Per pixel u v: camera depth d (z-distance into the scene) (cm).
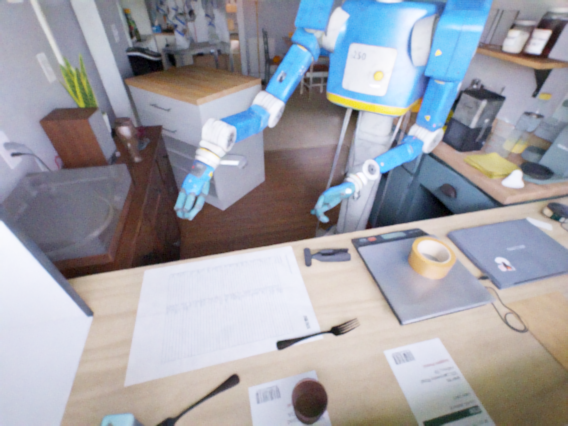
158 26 408.7
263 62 523.1
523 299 71.1
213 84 194.5
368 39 83.7
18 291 55.4
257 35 473.2
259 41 499.2
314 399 52.5
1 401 51.4
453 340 62.7
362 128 119.7
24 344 59.4
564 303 70.5
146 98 199.4
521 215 98.0
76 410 50.9
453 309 64.3
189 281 73.1
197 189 67.8
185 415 50.7
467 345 61.9
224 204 232.2
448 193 128.5
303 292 71.4
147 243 112.1
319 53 101.6
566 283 75.7
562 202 104.6
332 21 86.4
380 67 85.3
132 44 298.7
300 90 498.9
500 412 52.3
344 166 295.2
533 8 124.3
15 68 111.4
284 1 478.5
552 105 122.6
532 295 72.5
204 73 216.6
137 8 379.9
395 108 89.4
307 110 421.8
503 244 83.2
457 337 63.3
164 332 62.4
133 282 72.5
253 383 55.0
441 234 89.5
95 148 119.9
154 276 74.1
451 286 69.2
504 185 108.0
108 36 223.8
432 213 177.3
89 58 240.6
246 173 241.4
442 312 63.6
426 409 52.3
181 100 176.8
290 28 506.8
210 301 68.7
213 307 67.5
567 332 64.5
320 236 174.2
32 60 122.9
